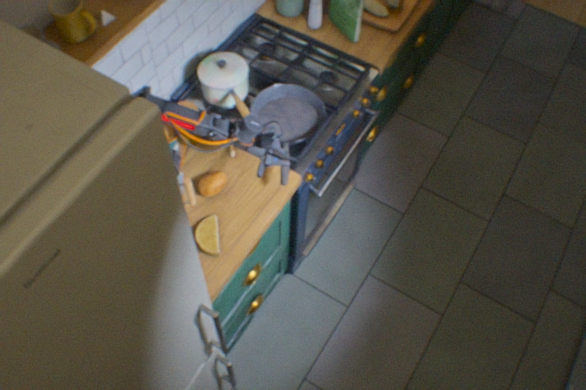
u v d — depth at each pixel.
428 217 2.917
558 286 2.715
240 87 2.029
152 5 1.497
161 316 1.316
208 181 1.864
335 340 2.574
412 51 2.831
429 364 2.516
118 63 1.776
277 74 2.221
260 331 2.594
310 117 2.049
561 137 3.203
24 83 0.911
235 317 2.233
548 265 2.775
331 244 2.832
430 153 3.134
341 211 2.933
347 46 2.286
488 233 2.869
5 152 0.837
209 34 2.172
